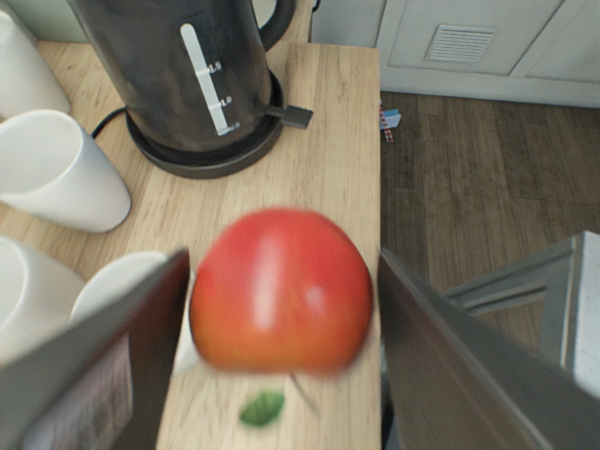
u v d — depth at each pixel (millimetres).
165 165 331
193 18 215
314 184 346
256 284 81
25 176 279
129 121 352
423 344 72
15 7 392
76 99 392
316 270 83
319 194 341
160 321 81
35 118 260
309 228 92
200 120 285
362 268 94
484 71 1457
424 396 72
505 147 1467
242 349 80
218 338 82
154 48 224
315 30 1355
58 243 316
